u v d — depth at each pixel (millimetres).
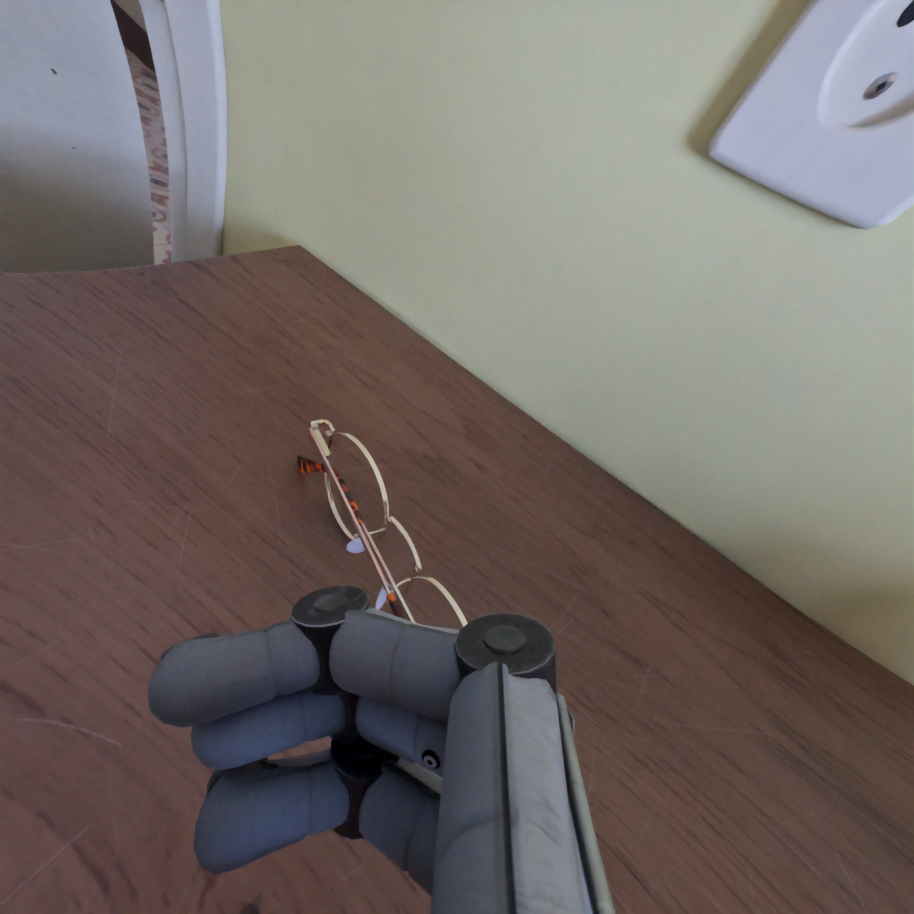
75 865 124
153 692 76
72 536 166
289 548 193
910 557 266
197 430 214
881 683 277
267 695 81
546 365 318
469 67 267
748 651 254
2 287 229
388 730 88
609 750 187
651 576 264
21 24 339
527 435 311
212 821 86
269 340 275
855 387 243
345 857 138
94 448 190
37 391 198
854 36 202
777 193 227
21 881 123
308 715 90
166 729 141
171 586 166
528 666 68
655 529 294
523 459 292
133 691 144
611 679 209
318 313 312
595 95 244
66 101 360
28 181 367
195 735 86
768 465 277
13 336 213
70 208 388
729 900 173
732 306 252
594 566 252
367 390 279
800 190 217
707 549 301
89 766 133
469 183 292
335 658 81
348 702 93
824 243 227
